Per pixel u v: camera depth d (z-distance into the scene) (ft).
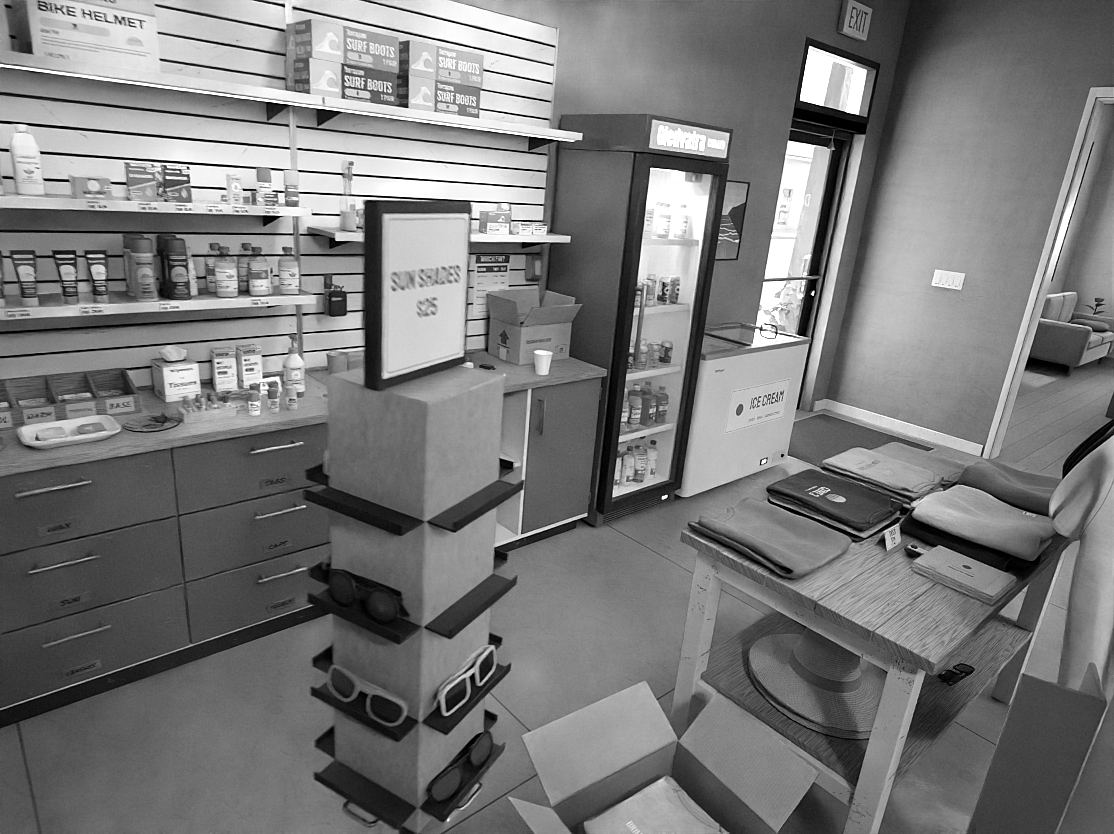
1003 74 15.382
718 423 12.909
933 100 16.489
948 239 16.696
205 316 8.322
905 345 17.804
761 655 6.995
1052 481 7.746
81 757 6.605
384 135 9.147
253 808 6.241
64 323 7.428
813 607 5.598
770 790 5.715
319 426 7.921
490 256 10.735
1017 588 6.033
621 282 10.425
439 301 3.127
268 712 7.324
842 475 7.741
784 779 5.717
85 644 6.948
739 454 13.722
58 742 6.746
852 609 5.499
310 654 8.229
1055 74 14.700
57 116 6.899
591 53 10.963
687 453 12.681
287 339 9.050
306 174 8.610
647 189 9.938
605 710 6.252
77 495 6.519
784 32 13.873
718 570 6.462
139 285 7.177
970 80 15.867
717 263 14.612
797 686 6.567
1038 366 27.710
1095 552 4.323
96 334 7.648
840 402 19.331
